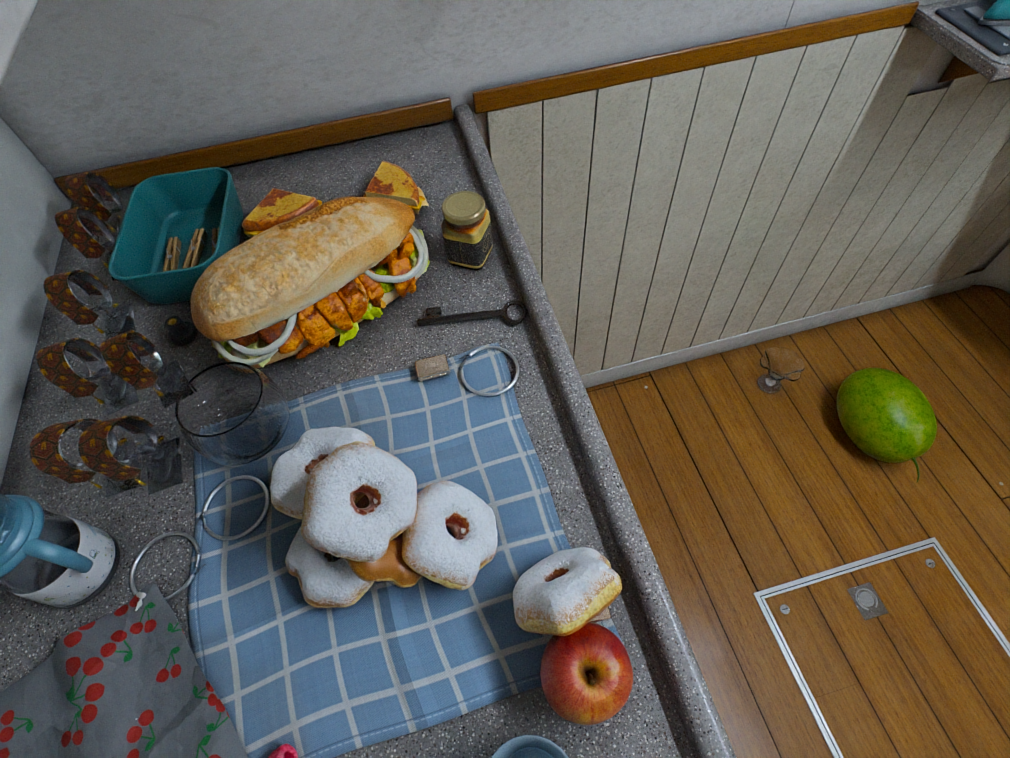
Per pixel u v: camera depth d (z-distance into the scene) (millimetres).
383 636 471
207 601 494
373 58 768
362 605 485
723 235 1255
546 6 772
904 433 1351
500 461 552
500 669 452
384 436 574
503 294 671
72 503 554
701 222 1200
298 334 585
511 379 603
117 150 778
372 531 415
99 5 643
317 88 781
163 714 448
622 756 417
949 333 1698
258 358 574
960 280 1731
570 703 384
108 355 531
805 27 883
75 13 643
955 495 1430
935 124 1144
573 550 463
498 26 777
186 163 801
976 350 1660
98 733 433
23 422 609
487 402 589
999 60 821
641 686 441
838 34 909
